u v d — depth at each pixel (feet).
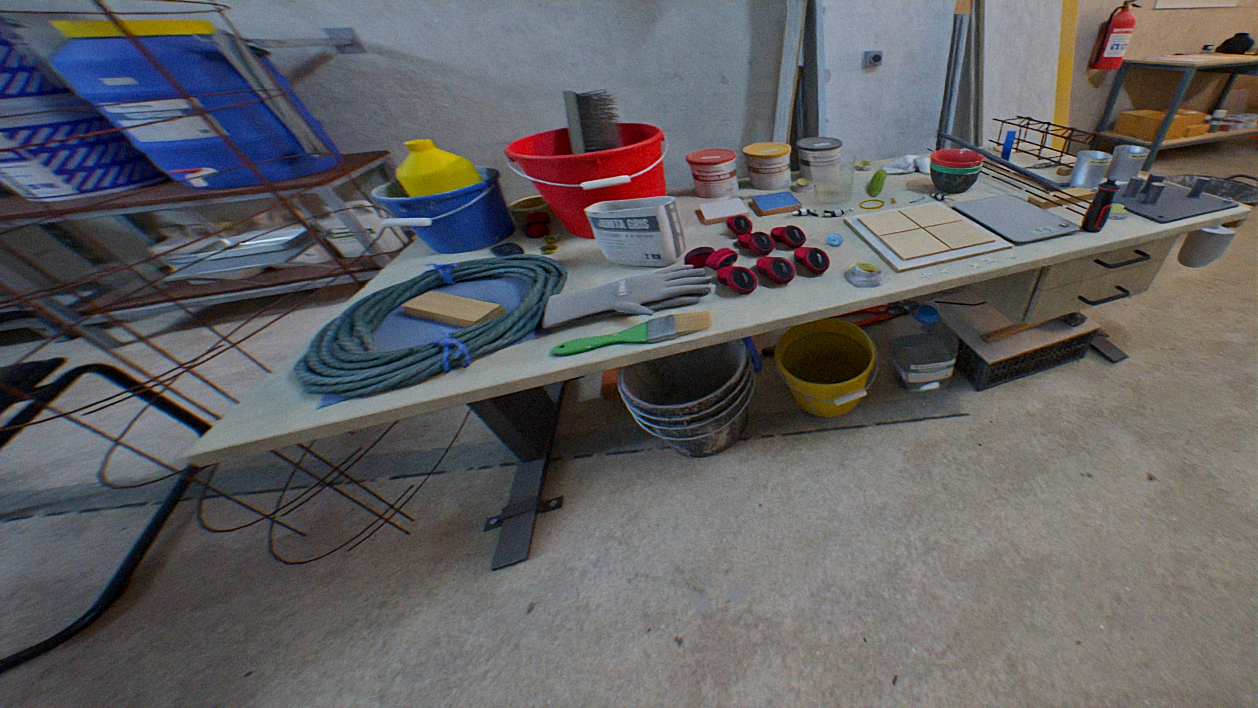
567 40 5.817
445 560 2.811
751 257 2.729
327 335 2.041
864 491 3.144
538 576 2.713
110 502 3.234
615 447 3.534
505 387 1.833
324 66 5.169
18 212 4.016
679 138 7.060
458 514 3.078
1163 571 2.640
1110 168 3.804
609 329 2.115
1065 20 6.145
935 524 2.924
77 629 2.502
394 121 5.691
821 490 3.160
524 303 2.131
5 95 3.894
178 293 4.946
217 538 2.977
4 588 2.739
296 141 4.700
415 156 2.662
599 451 3.505
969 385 4.022
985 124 6.204
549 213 3.349
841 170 4.276
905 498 3.089
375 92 5.461
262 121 4.436
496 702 2.208
